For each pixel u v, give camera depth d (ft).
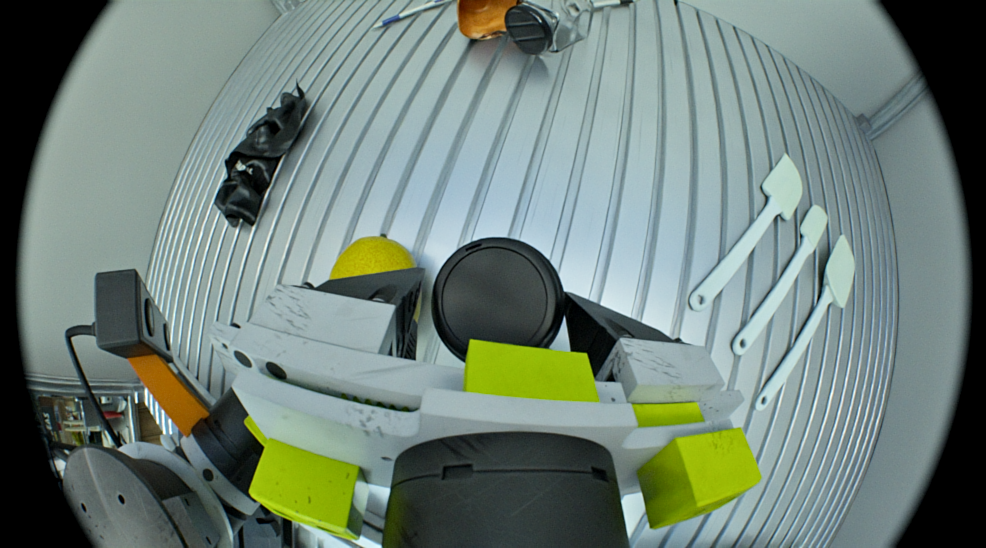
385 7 1.119
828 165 0.722
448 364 0.805
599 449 0.191
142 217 0.993
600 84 0.884
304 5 1.317
